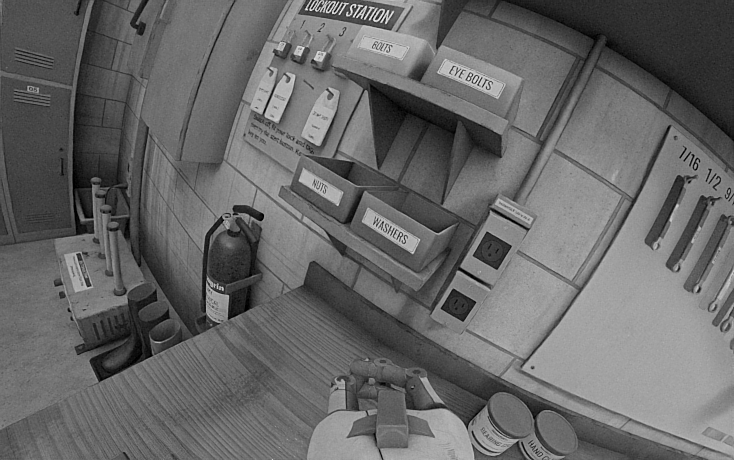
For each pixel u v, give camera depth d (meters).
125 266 0.685
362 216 0.333
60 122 0.470
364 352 0.490
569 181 0.433
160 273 0.900
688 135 0.359
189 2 0.409
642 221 0.396
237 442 0.203
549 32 0.395
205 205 0.685
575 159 0.425
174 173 0.734
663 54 0.291
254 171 0.599
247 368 0.308
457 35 0.435
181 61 0.433
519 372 0.506
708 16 0.174
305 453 0.245
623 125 0.392
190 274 0.783
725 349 0.368
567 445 0.370
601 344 0.443
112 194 0.941
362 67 0.295
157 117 0.490
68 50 0.387
